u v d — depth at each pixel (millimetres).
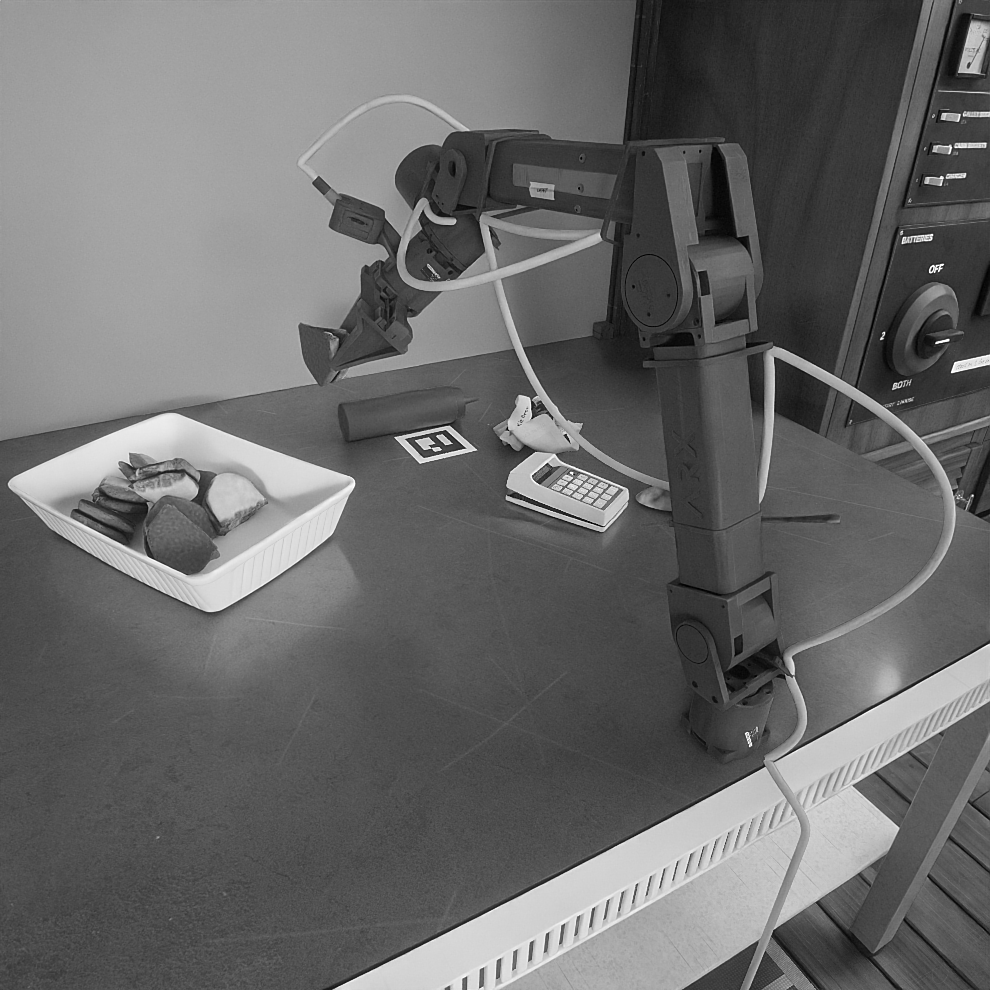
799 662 729
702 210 540
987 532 933
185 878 526
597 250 1418
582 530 915
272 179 1091
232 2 966
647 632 762
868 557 882
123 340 1092
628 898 547
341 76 1071
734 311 548
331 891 522
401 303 751
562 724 657
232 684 686
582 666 719
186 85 985
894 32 948
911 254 1111
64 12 887
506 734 646
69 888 515
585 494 929
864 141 1022
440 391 1119
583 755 629
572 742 641
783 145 1138
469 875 536
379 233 725
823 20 1030
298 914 507
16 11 864
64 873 524
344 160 1127
